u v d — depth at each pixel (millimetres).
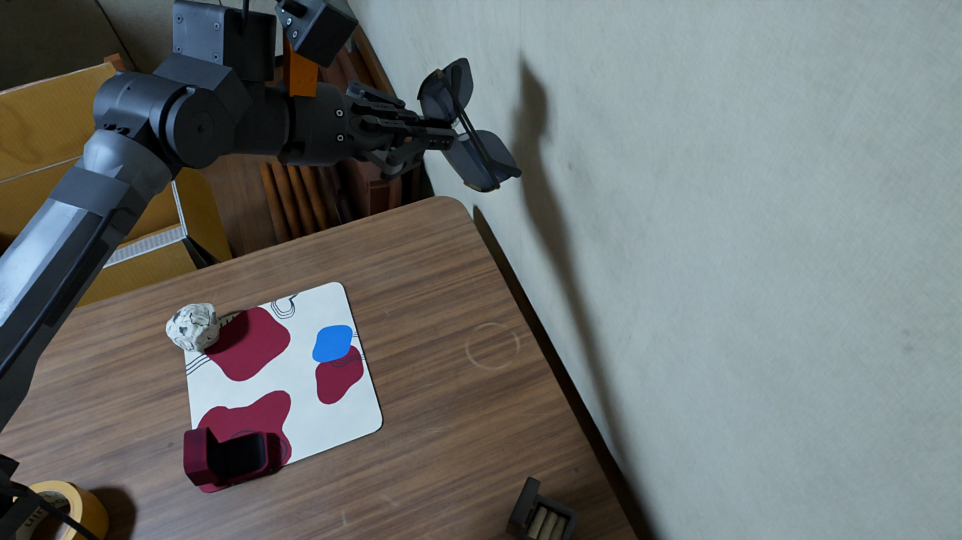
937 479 293
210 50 462
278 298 930
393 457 779
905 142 250
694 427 533
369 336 885
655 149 441
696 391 506
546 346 939
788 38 291
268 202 2000
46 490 715
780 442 412
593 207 584
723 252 402
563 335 829
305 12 465
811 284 332
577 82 527
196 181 1250
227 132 469
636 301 562
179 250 1048
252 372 854
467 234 991
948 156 235
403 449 785
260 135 513
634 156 474
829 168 293
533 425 798
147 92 423
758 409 425
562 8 507
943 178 240
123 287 1043
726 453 492
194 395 836
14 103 1066
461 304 912
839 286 313
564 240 696
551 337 893
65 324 915
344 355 865
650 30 397
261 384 843
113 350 886
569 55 524
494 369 847
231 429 806
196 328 834
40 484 720
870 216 280
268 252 983
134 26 2099
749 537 502
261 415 816
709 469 532
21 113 1081
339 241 992
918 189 252
